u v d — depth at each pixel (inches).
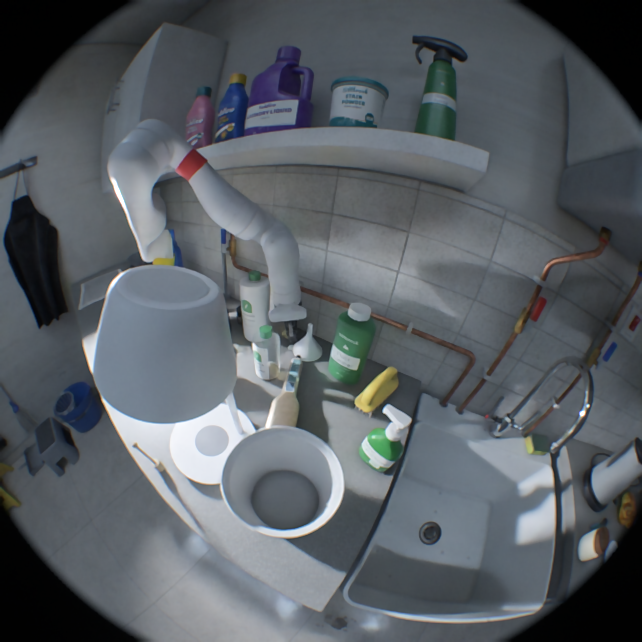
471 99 9.38
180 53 9.74
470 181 9.64
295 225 23.44
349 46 10.41
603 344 9.49
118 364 5.39
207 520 9.33
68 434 27.95
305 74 10.91
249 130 14.20
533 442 15.63
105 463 28.44
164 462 11.93
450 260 17.25
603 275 8.75
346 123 10.77
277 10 8.24
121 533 16.91
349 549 9.11
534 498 12.39
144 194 8.93
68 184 20.52
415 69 9.87
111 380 5.40
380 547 16.33
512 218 12.69
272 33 11.09
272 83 11.11
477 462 18.69
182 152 8.94
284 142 10.63
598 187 4.12
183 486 10.90
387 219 18.49
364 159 12.40
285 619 12.49
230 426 15.74
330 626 11.62
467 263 16.53
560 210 9.79
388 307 22.52
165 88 12.41
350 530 10.36
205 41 10.49
